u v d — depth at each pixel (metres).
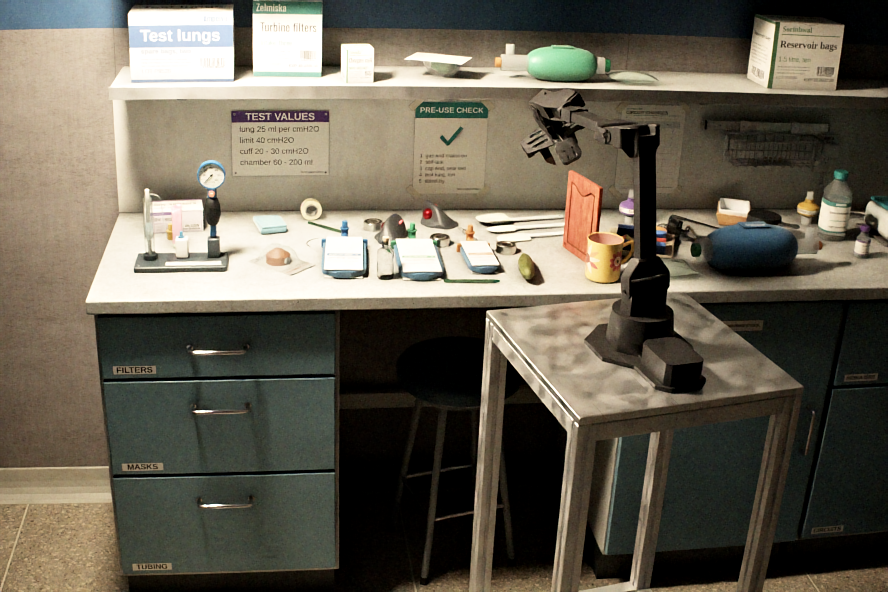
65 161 2.920
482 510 2.535
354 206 3.079
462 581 3.017
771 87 2.923
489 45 2.967
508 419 3.413
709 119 3.128
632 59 3.036
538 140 2.509
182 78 2.682
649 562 2.763
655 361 2.097
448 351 2.966
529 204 3.150
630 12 2.985
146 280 2.560
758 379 2.132
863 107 2.889
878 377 2.844
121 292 2.489
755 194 3.237
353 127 2.994
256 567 2.791
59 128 2.884
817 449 2.922
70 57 2.819
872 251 2.957
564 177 3.133
